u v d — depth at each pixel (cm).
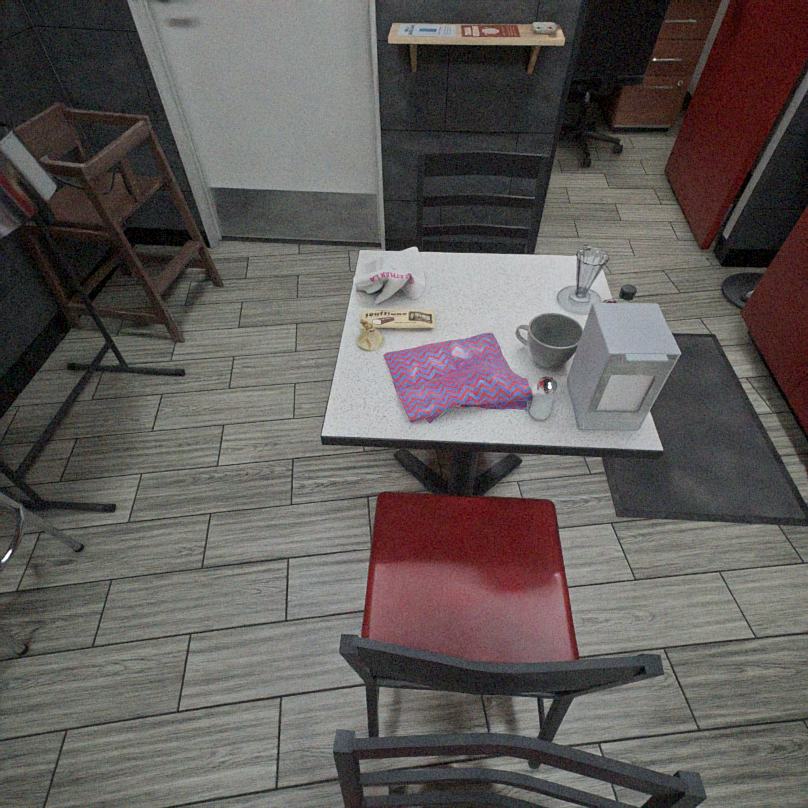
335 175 244.1
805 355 177.6
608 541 159.5
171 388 202.3
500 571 103.5
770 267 198.7
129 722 128.9
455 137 219.7
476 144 221.2
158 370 205.7
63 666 137.3
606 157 334.8
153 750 125.1
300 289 244.4
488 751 57.9
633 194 302.8
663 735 127.0
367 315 111.8
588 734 126.7
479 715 129.1
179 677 135.1
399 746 54.5
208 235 262.3
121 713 130.1
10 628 143.8
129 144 185.7
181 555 156.9
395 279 111.2
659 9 267.4
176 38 208.9
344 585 150.5
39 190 124.4
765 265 253.6
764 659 138.0
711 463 177.9
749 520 164.1
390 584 101.8
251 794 119.6
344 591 149.3
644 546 158.4
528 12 187.3
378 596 100.2
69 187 202.1
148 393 200.6
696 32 313.7
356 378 101.1
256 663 137.0
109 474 176.1
